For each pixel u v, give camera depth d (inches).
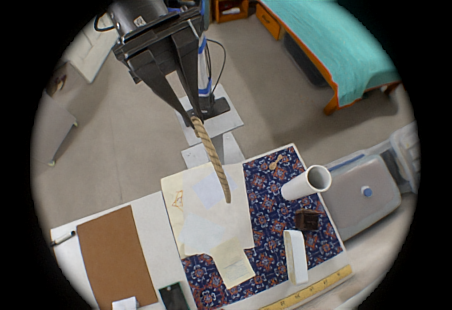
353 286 16.85
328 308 15.32
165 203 22.22
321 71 54.29
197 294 18.58
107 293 18.52
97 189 52.90
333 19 45.11
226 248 20.34
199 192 22.53
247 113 60.68
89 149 57.57
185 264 19.86
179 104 7.49
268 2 61.24
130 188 52.88
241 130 58.58
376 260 19.29
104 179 53.95
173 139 57.98
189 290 18.94
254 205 21.94
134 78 7.71
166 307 18.01
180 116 27.63
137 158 56.05
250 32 75.15
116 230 21.09
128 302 18.09
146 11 5.18
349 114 60.13
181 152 55.89
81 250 20.19
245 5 73.71
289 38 64.96
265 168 23.47
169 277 19.42
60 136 54.65
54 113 49.18
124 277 19.25
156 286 19.07
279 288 18.81
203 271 19.59
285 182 22.81
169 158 55.83
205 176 23.23
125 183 53.42
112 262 19.81
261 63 68.35
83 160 56.27
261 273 19.40
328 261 19.55
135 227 21.22
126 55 4.72
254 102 62.12
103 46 68.88
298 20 52.05
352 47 41.35
